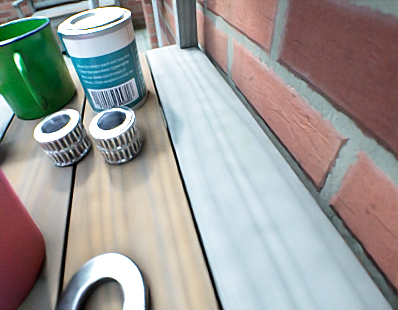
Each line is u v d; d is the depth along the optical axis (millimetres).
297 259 149
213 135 239
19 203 137
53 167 218
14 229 123
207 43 409
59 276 148
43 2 2549
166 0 721
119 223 173
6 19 2536
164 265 150
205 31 404
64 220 177
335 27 141
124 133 197
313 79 172
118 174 208
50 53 257
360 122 139
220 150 223
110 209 182
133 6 2997
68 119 223
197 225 178
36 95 231
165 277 145
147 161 217
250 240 159
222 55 350
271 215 172
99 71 229
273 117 244
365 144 139
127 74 248
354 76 136
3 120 281
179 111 272
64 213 181
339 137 160
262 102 260
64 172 212
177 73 342
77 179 206
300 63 182
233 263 149
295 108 203
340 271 141
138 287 131
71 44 211
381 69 118
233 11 277
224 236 162
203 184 196
